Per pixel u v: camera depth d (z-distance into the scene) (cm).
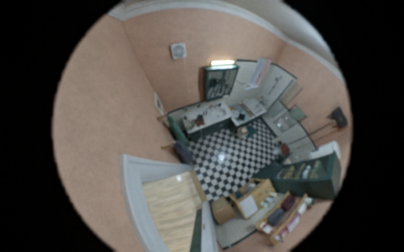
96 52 11.1
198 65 104.3
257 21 53.0
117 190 14.3
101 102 18.0
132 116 38.9
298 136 158.9
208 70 101.8
